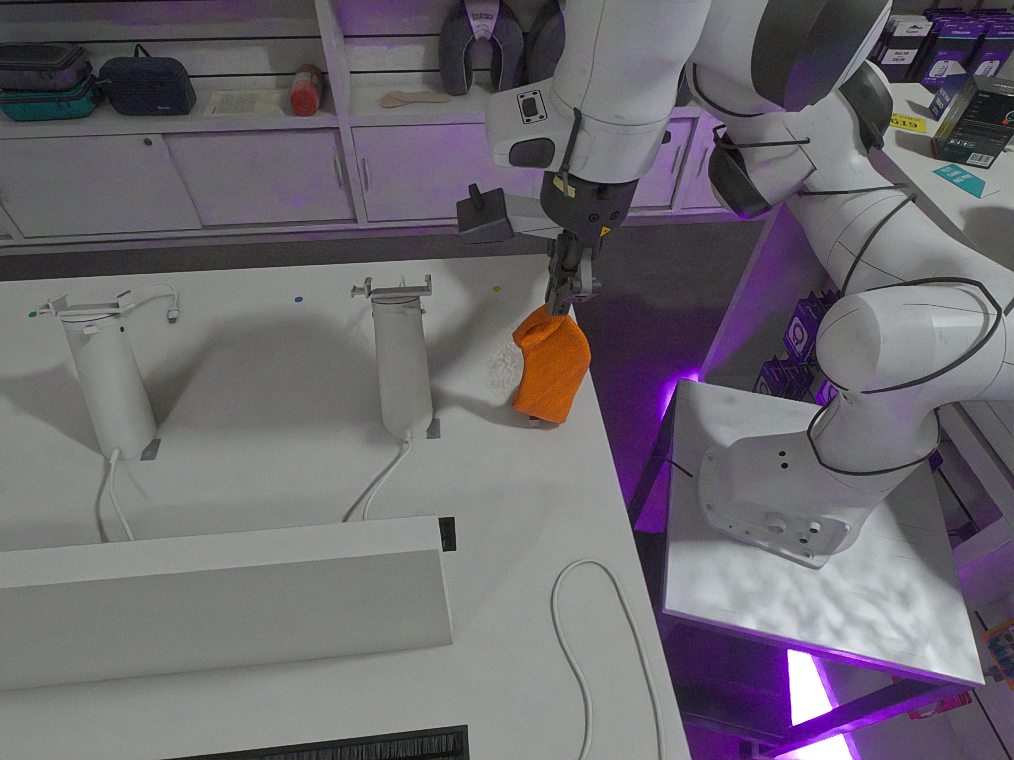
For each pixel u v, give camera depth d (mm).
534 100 420
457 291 848
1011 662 931
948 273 581
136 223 2130
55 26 1806
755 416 915
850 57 362
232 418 697
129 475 645
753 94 549
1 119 1843
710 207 2357
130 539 571
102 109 1898
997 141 918
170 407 704
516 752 491
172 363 748
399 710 508
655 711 513
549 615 563
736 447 803
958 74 1008
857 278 634
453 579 582
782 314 1588
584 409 720
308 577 386
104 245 2247
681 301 2172
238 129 1902
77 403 704
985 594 1032
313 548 372
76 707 501
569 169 418
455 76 1948
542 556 600
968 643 706
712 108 622
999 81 898
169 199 2072
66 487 633
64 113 1821
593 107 383
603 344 2023
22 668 466
